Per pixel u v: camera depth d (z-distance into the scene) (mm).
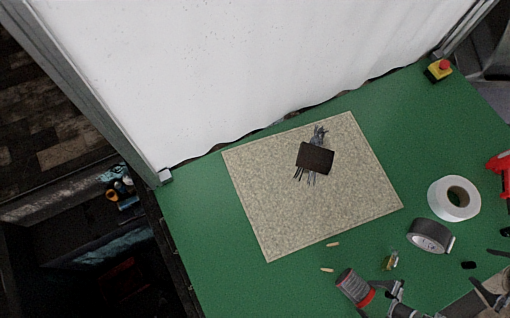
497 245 1029
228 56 726
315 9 727
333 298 955
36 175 1859
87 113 593
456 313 1641
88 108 585
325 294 959
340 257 1001
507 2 1225
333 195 1074
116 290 2962
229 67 763
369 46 1020
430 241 1000
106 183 2140
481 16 1098
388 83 1261
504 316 1641
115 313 2863
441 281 982
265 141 1143
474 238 1036
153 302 2935
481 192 1097
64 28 475
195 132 952
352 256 1003
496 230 1048
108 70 585
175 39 599
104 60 560
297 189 1078
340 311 942
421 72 1287
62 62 472
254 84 888
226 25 640
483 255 1016
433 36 1163
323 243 1016
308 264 990
